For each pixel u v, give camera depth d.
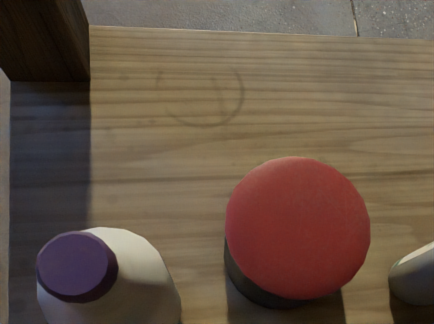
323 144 0.461
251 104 0.453
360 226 0.340
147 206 0.406
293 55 0.478
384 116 0.486
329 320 0.419
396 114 0.490
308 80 0.475
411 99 0.499
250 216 0.321
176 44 0.450
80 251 0.195
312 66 0.480
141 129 0.421
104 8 0.658
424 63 0.515
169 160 0.421
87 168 0.402
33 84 0.408
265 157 0.443
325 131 0.465
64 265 0.192
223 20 0.698
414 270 0.377
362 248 0.336
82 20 0.408
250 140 0.444
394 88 0.498
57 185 0.393
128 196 0.404
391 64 0.504
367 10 0.766
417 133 0.491
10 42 0.358
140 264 0.240
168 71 0.441
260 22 0.713
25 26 0.344
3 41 0.356
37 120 0.402
